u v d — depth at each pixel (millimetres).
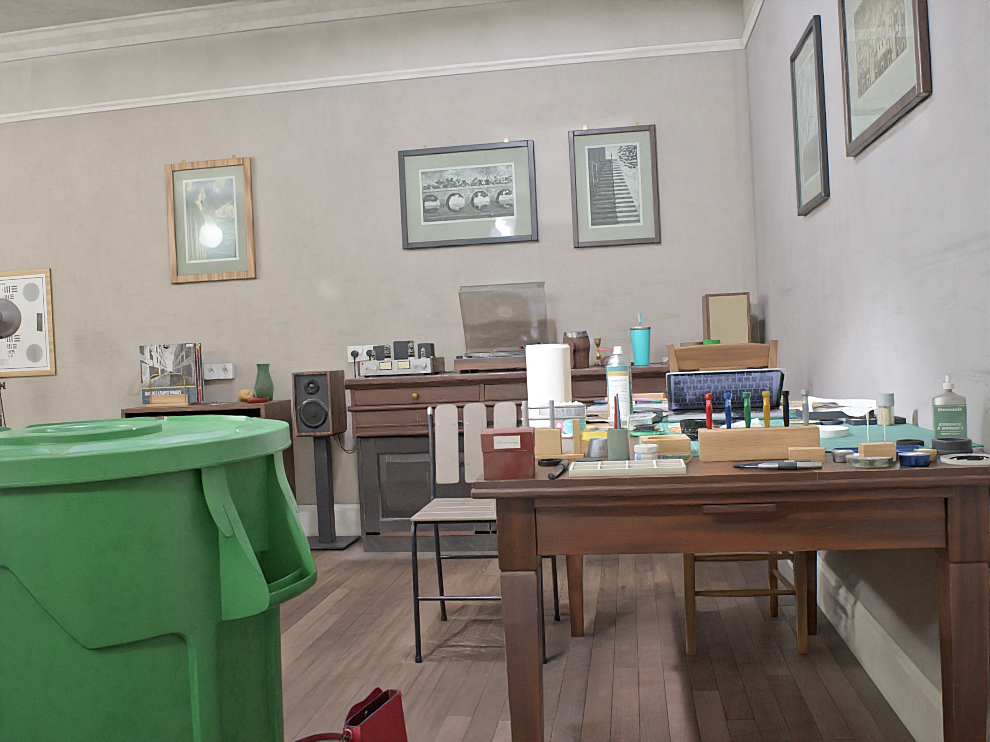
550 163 4573
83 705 1188
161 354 4687
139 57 4893
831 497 1419
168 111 4877
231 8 4712
